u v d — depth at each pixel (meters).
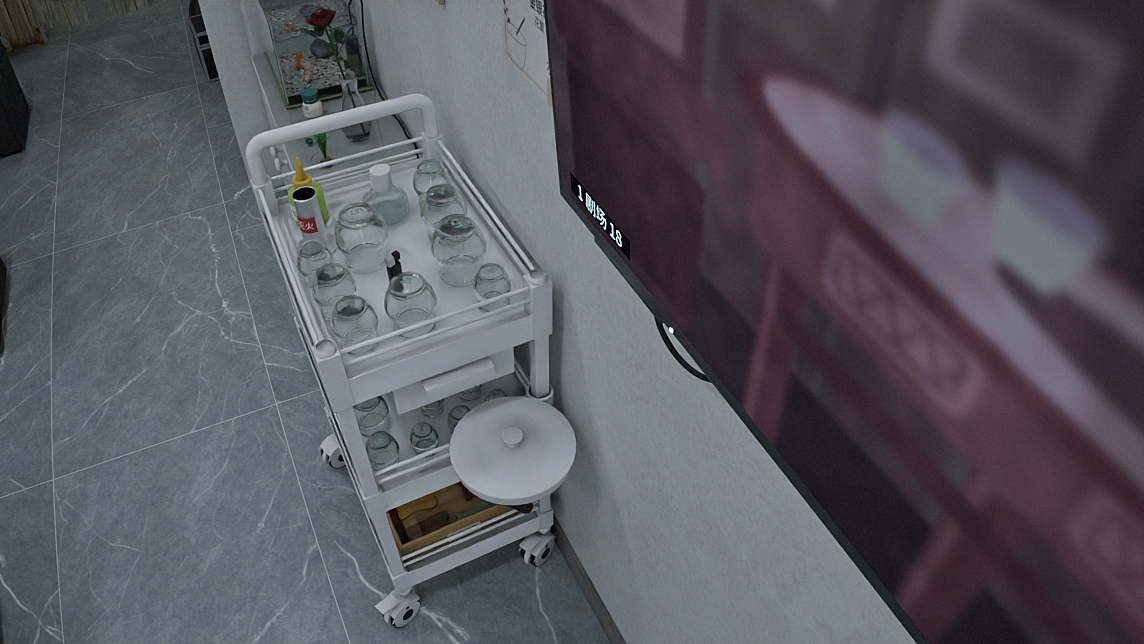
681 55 0.445
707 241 0.505
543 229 1.171
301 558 1.677
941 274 0.318
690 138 0.473
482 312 1.182
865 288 0.370
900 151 0.313
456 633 1.573
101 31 3.617
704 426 0.880
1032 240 0.266
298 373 2.058
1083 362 0.263
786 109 0.374
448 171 1.436
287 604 1.598
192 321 2.183
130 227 2.486
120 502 1.749
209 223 2.505
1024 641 0.346
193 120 2.975
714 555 0.967
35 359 2.056
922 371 0.353
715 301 0.527
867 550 0.459
